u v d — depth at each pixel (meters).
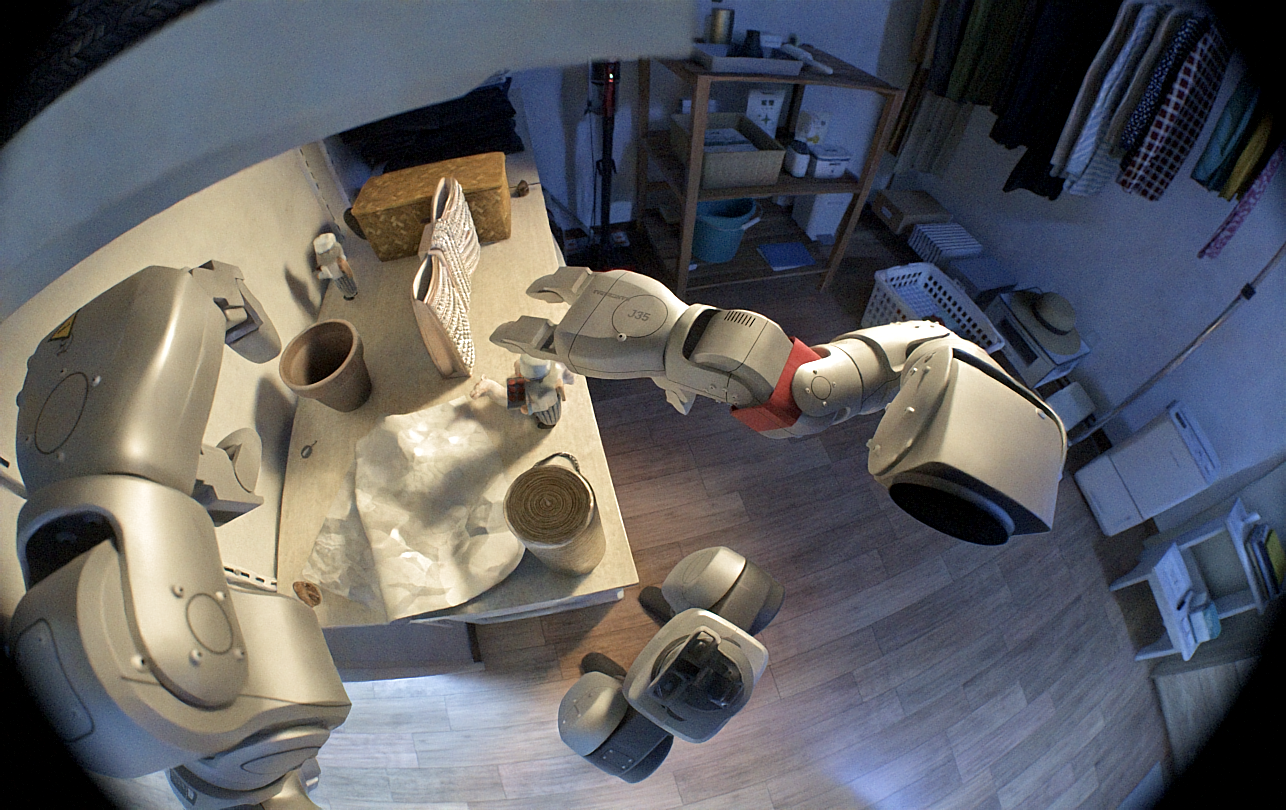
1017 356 1.353
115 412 0.066
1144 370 1.067
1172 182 0.778
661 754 0.363
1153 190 0.779
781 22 1.299
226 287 0.133
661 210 1.839
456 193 0.586
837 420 0.290
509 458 0.491
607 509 0.457
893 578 1.082
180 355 0.088
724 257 1.646
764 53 1.078
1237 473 0.656
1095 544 1.056
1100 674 0.768
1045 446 0.131
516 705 0.892
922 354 0.235
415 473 0.449
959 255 1.680
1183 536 0.802
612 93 1.172
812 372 0.264
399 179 0.666
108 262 0.224
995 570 1.061
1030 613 0.956
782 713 0.877
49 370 0.064
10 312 0.062
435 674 0.679
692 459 1.330
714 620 0.400
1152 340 1.016
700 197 1.263
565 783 0.769
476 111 0.876
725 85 1.504
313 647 0.096
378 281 0.677
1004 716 0.773
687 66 0.997
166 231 0.303
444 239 0.517
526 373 0.417
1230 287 0.654
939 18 1.101
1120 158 0.856
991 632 0.943
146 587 0.051
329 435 0.500
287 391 0.524
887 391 0.288
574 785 0.767
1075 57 0.751
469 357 0.549
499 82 1.047
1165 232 0.868
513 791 0.746
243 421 0.414
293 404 0.534
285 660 0.083
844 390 0.268
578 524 0.306
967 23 1.001
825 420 0.268
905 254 1.995
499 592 0.399
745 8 1.239
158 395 0.078
